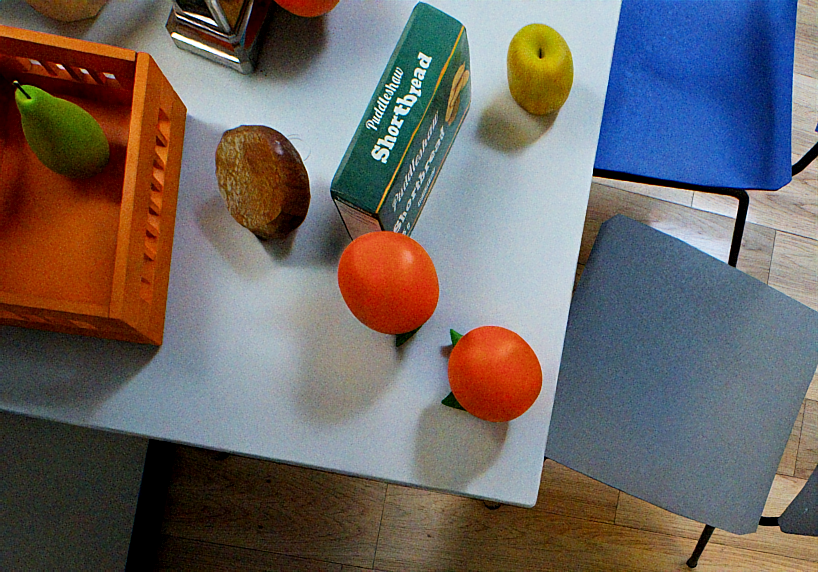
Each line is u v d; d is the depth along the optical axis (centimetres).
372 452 75.1
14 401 70.1
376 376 75.1
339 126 74.4
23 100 60.5
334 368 74.5
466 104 74.6
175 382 72.2
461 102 72.8
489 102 76.7
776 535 158.4
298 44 73.8
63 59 64.4
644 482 106.6
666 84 107.8
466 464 76.5
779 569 158.5
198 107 72.4
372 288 64.0
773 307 109.7
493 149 76.8
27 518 101.1
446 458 76.2
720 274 108.1
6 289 69.0
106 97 69.4
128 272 64.0
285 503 143.1
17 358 70.1
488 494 76.9
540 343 77.6
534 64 70.7
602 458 105.3
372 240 64.0
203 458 140.7
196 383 72.5
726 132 109.2
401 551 146.4
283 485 143.0
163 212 69.0
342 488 144.6
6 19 69.8
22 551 101.3
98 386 71.2
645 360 107.3
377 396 75.1
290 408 73.8
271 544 142.7
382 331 68.6
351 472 74.8
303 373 74.0
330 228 74.3
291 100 73.7
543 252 77.6
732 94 109.6
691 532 155.5
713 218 155.9
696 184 107.7
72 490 110.3
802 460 159.2
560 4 77.8
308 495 143.7
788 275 158.6
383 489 145.8
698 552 136.7
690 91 108.6
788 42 110.2
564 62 71.3
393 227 69.4
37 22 70.2
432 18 65.1
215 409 72.8
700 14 108.7
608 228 105.9
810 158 105.6
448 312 76.2
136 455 126.9
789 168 109.0
